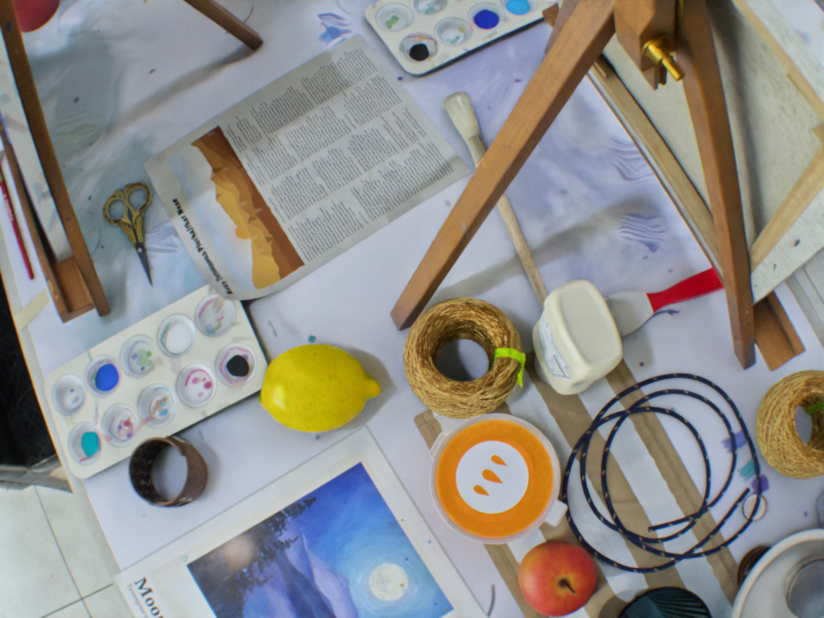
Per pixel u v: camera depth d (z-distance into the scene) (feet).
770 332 1.848
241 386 2.034
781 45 0.737
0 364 2.996
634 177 2.225
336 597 1.911
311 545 1.953
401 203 2.216
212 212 2.228
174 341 2.089
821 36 0.661
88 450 2.012
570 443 2.008
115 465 2.024
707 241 1.857
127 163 2.295
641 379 2.054
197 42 2.422
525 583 1.747
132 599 1.911
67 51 2.454
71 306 1.919
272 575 1.931
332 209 2.217
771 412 1.871
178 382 2.050
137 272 2.187
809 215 0.972
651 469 1.979
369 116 2.303
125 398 2.032
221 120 2.320
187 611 1.902
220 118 2.323
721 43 1.052
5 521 4.318
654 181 2.220
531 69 2.341
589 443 2.007
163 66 2.400
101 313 2.118
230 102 2.342
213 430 2.048
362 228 2.198
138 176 2.279
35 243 1.931
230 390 2.032
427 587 1.914
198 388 2.071
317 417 1.860
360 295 2.144
